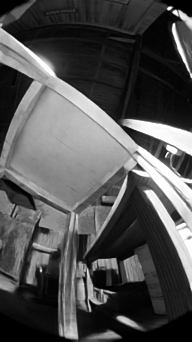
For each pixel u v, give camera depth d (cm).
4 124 187.7
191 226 7.6
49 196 39.1
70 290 12.9
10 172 31.6
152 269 19.6
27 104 21.5
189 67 10.4
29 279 84.6
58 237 212.6
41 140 30.4
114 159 35.0
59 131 29.6
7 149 26.8
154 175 19.1
